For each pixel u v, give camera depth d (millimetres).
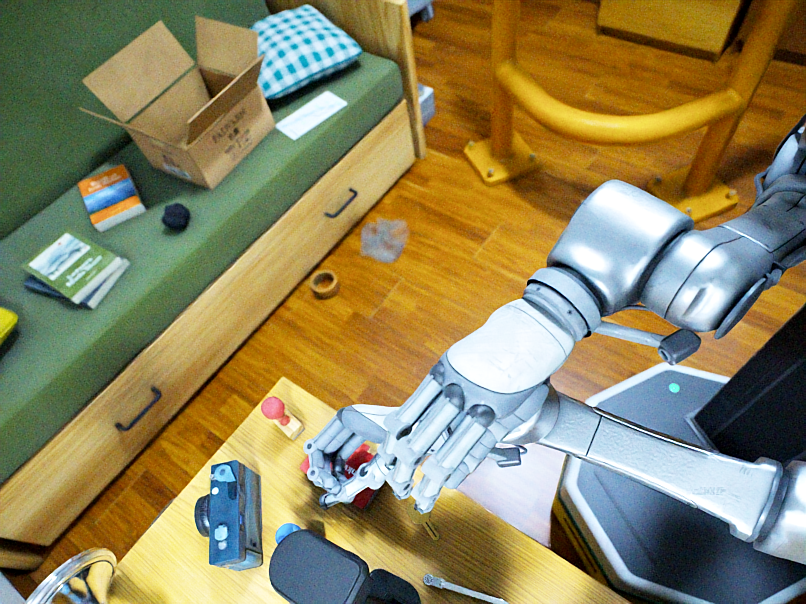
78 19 1342
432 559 545
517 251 1698
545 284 369
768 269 374
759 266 351
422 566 542
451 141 2000
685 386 1136
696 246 338
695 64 2085
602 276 356
